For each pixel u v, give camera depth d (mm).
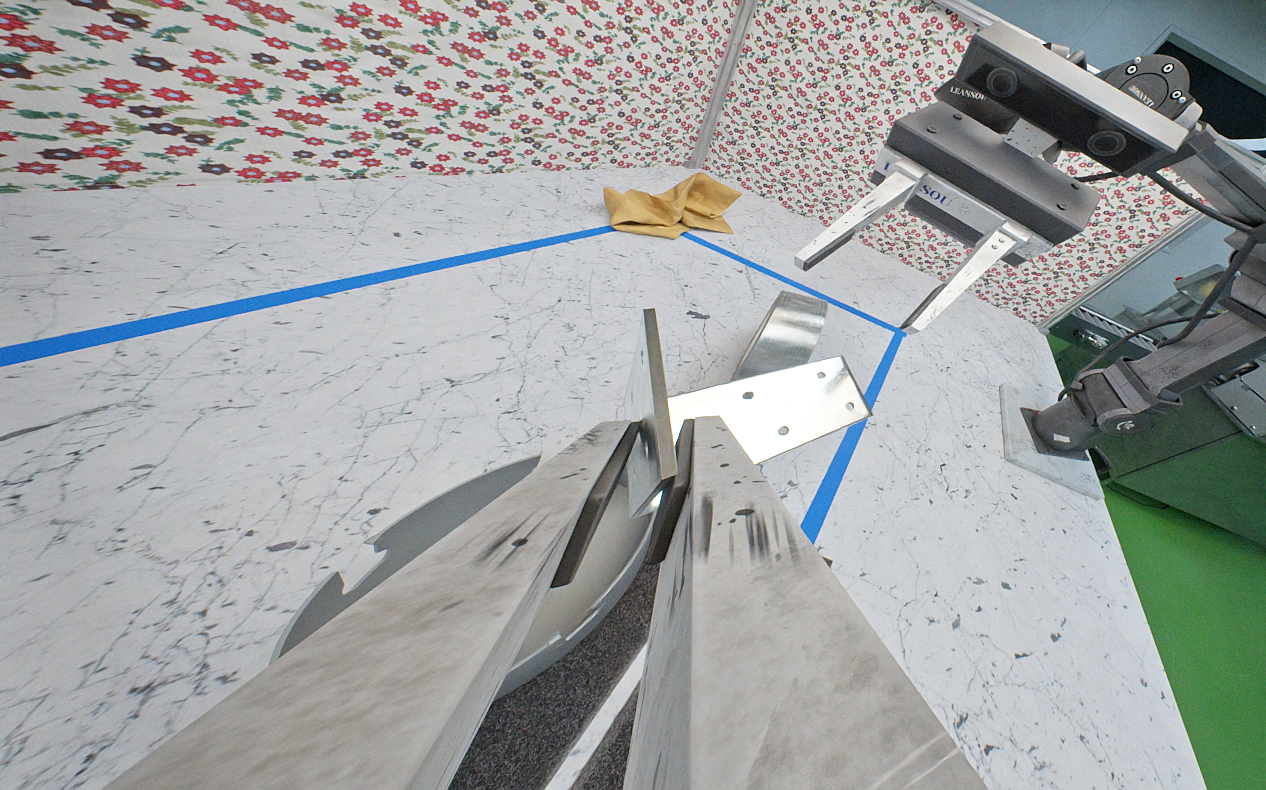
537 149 486
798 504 275
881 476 326
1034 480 405
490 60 382
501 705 151
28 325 188
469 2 340
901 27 581
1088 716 239
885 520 293
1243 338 326
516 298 323
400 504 190
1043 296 798
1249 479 1058
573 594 180
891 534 285
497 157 452
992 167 176
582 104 494
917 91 626
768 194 792
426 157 394
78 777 113
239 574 154
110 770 115
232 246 260
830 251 148
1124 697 257
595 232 448
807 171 745
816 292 550
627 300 376
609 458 52
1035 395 567
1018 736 215
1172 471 1097
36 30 207
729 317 420
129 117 246
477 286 316
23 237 216
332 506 180
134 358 194
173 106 257
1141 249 700
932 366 513
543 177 502
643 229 480
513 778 139
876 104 650
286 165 317
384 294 277
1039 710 230
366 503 185
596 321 338
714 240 553
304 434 196
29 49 209
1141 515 1242
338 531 174
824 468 309
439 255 327
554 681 161
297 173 326
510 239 379
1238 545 1328
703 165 784
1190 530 1285
